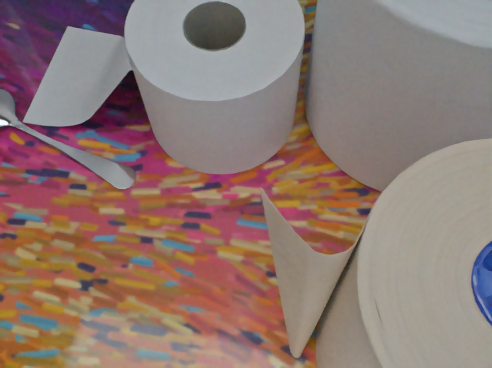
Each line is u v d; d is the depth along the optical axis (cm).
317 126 47.3
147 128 50.5
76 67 53.5
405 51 32.1
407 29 30.8
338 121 43.0
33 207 47.4
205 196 47.5
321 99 44.0
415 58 32.1
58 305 43.7
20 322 43.2
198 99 38.2
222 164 46.7
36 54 54.3
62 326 43.0
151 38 40.6
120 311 43.5
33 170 48.9
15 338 42.7
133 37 40.6
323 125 45.9
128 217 46.8
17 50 54.6
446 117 35.7
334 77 39.9
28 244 45.9
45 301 43.9
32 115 51.3
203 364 41.7
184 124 41.7
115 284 44.4
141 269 44.9
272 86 39.1
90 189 48.0
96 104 47.0
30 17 56.3
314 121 47.6
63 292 44.2
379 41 33.1
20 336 42.8
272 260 45.0
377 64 34.6
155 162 49.0
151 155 49.3
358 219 46.4
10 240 46.1
